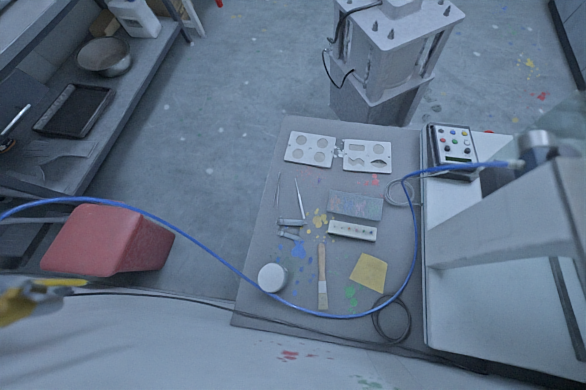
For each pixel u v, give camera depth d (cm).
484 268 76.0
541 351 67.6
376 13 112.0
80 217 115.6
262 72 209.3
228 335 66.1
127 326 62.0
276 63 213.7
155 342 52.9
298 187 96.3
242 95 198.9
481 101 195.7
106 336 53.3
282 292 80.8
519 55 216.8
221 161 173.9
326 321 77.3
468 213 54.6
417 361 71.3
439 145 87.3
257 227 89.8
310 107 193.6
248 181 167.5
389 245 87.0
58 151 150.2
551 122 187.0
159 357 45.4
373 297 80.1
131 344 50.2
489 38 226.2
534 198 36.7
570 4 211.7
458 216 59.0
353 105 153.4
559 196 32.9
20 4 120.7
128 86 173.4
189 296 129.5
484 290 73.5
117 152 177.1
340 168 99.7
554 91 199.6
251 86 202.9
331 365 54.9
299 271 83.5
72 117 159.1
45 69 175.4
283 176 98.3
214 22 237.0
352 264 84.4
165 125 186.9
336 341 75.1
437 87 201.9
